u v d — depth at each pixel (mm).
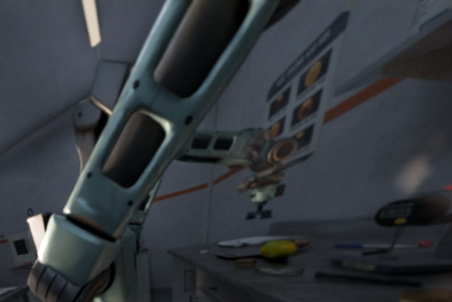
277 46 902
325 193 739
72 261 175
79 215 159
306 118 788
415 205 299
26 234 2285
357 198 637
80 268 172
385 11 537
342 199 682
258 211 492
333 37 667
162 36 102
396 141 536
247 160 429
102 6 1153
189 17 106
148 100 116
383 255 345
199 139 437
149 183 137
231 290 528
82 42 1337
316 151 760
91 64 1519
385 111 553
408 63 434
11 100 1706
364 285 305
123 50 1458
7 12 1088
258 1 88
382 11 543
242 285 418
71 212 163
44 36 1250
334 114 685
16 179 2592
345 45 636
